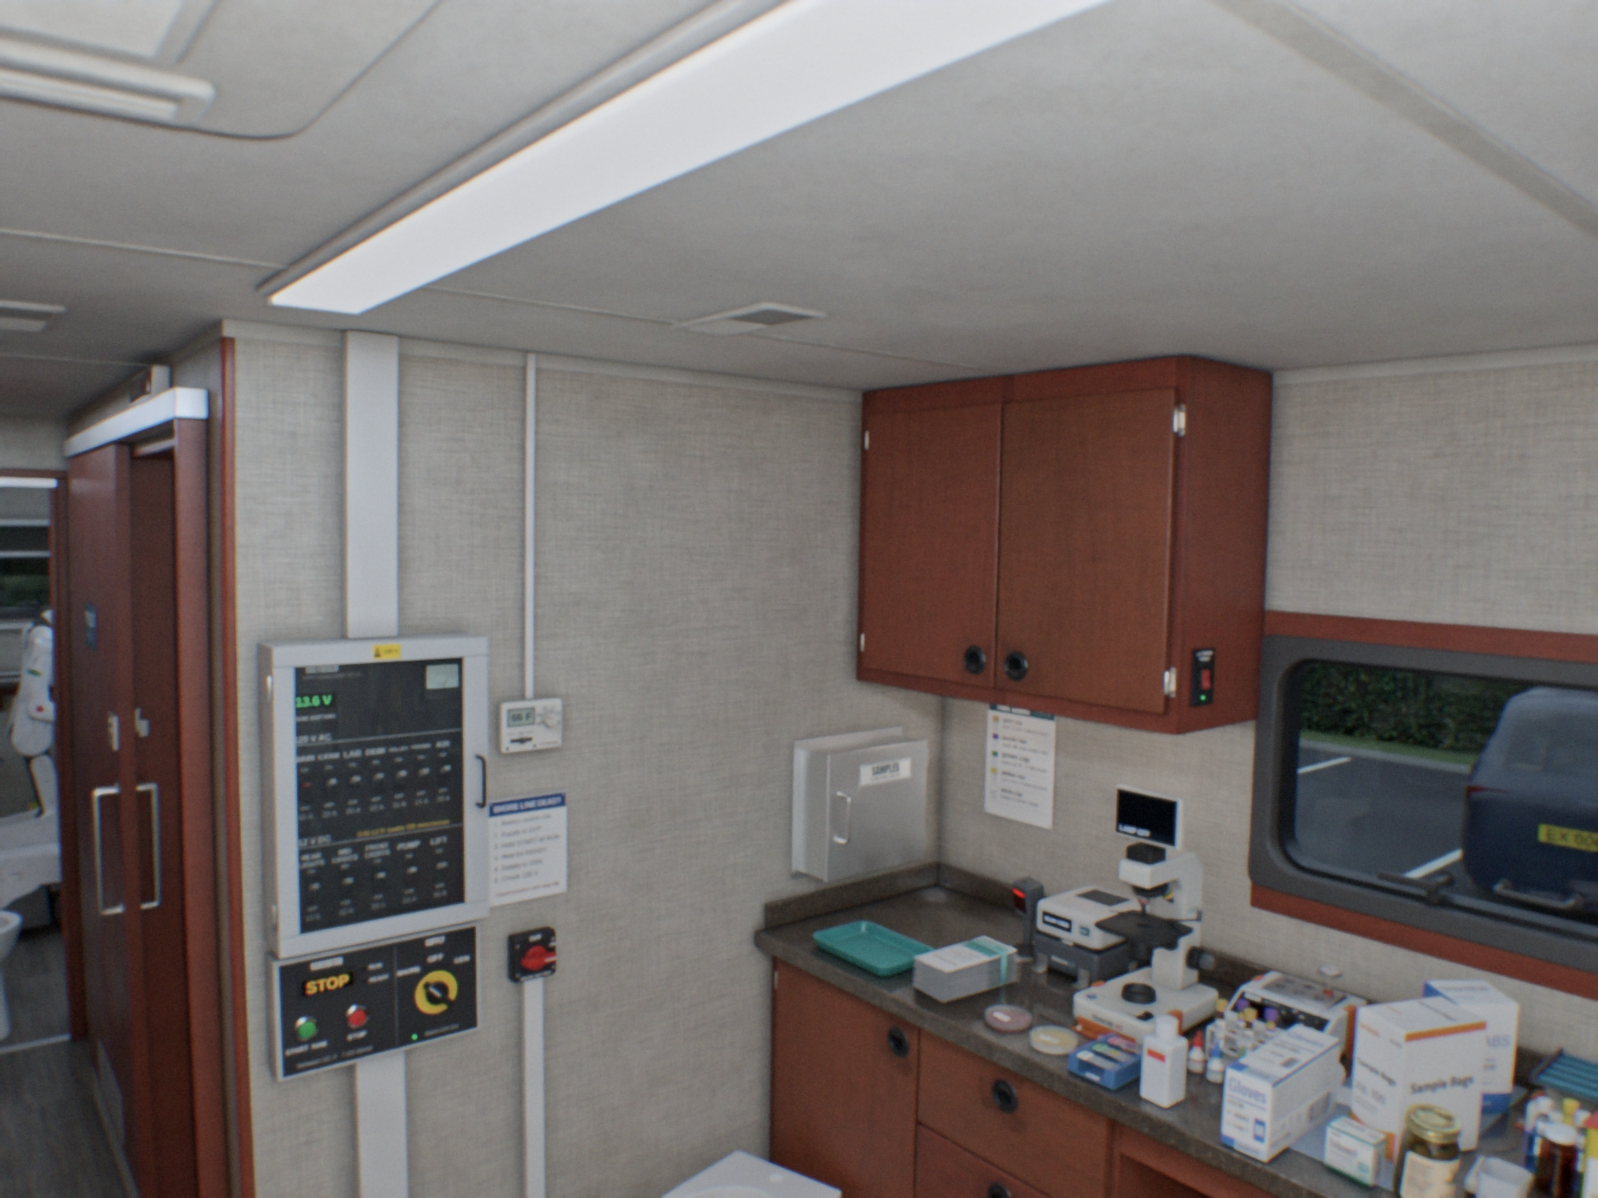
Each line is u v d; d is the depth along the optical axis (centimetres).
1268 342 192.0
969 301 164.1
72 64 68.0
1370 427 211.4
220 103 76.6
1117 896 246.7
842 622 276.9
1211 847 239.8
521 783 225.5
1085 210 115.6
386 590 202.0
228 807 190.8
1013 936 262.8
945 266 142.3
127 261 142.9
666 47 74.7
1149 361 213.1
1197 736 242.0
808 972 254.8
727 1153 264.0
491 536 218.5
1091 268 141.4
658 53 75.6
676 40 73.6
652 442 240.1
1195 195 109.1
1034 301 163.0
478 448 215.8
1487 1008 178.1
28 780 613.7
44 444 369.2
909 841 280.2
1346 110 85.3
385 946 203.0
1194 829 243.0
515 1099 228.3
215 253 138.9
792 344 206.7
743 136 88.4
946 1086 221.7
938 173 104.6
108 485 266.8
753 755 262.0
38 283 156.1
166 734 279.1
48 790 494.3
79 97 73.4
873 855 272.7
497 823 222.1
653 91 79.4
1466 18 68.7
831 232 126.8
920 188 109.5
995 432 240.7
